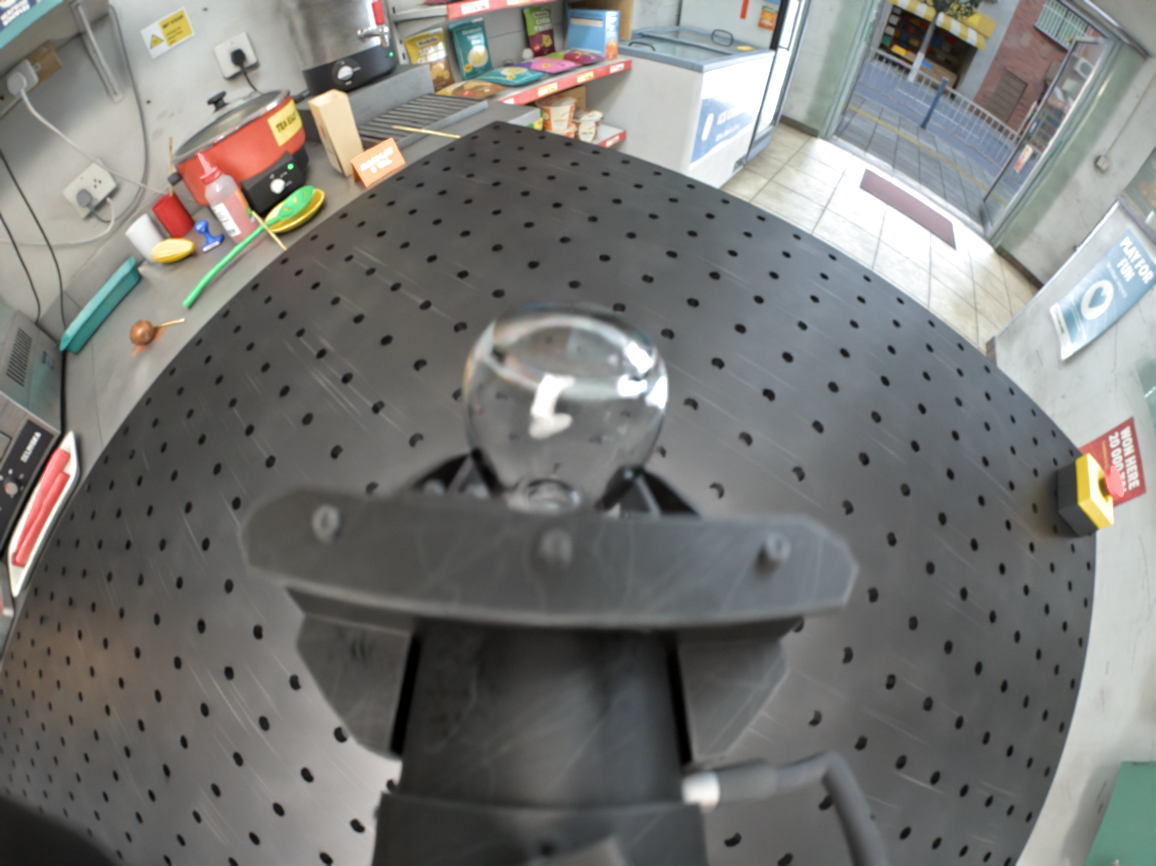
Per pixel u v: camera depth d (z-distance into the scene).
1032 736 0.160
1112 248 0.620
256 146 0.451
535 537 0.063
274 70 0.558
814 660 0.226
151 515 0.256
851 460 0.295
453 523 0.063
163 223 0.509
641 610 0.054
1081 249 0.835
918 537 0.263
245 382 0.325
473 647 0.064
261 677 0.208
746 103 1.527
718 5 1.340
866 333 0.360
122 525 0.247
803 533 0.069
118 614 0.206
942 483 0.284
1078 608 0.208
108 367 0.403
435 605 0.051
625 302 0.364
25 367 0.271
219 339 0.353
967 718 0.187
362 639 0.072
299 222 0.499
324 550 0.054
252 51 0.464
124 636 0.197
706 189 0.466
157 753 0.154
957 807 0.148
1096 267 0.728
